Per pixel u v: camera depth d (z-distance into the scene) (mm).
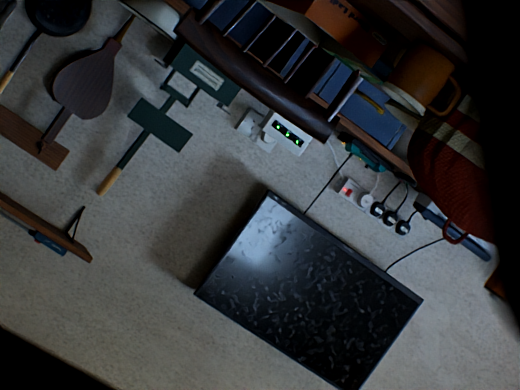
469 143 2100
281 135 4299
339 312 4573
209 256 4498
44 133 4167
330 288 4540
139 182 4358
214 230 4481
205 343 4570
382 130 4160
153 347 4513
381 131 4160
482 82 62
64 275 4353
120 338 4467
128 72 4260
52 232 4151
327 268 4518
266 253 4434
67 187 4286
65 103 4144
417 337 4829
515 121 56
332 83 4070
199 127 4378
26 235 4281
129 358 4495
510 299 53
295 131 4316
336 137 4541
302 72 4209
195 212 4445
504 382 4994
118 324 4453
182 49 4054
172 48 4127
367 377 4669
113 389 116
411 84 2056
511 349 4969
